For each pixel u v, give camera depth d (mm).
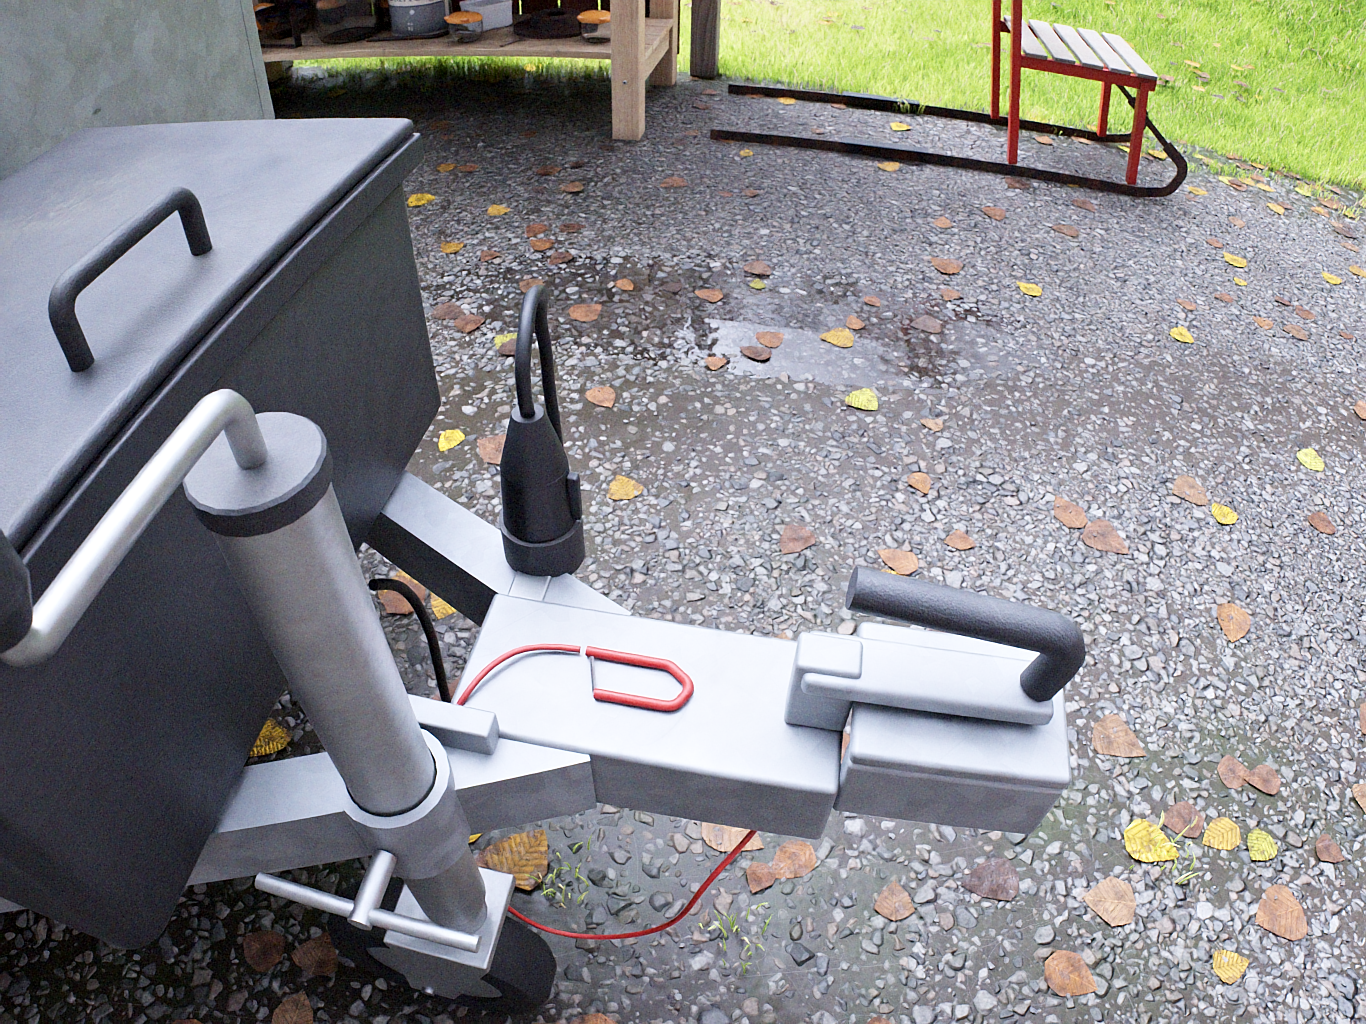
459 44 2163
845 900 834
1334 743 940
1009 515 1225
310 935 789
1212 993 740
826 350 1504
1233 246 1893
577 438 1330
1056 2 3429
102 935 361
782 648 531
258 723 470
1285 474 1300
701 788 484
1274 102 2764
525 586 565
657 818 900
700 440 1330
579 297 1615
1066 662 414
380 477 595
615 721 493
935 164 2111
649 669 519
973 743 444
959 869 855
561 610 549
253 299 401
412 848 448
